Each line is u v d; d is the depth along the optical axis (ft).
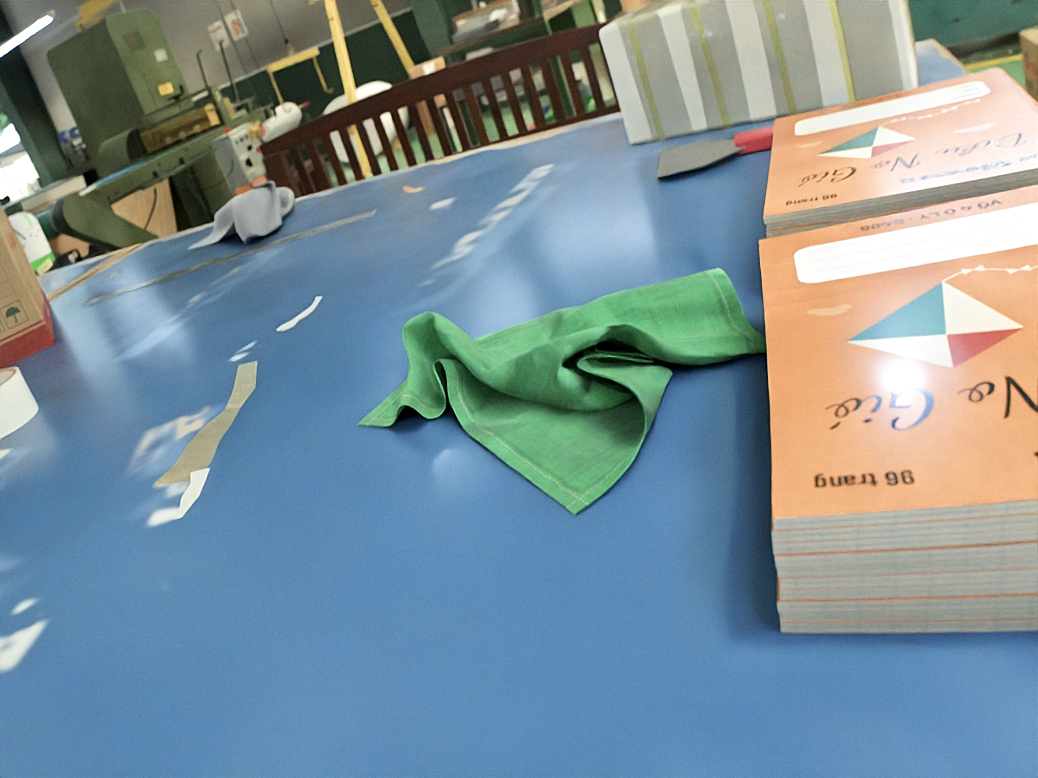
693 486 1.003
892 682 0.613
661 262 1.717
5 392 2.578
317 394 1.850
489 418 1.408
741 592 0.804
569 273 1.890
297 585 1.195
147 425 2.126
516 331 1.699
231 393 2.091
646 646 0.803
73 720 1.096
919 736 0.555
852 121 1.569
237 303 2.946
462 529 1.151
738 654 0.734
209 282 3.492
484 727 0.804
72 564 1.555
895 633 0.656
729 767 0.628
